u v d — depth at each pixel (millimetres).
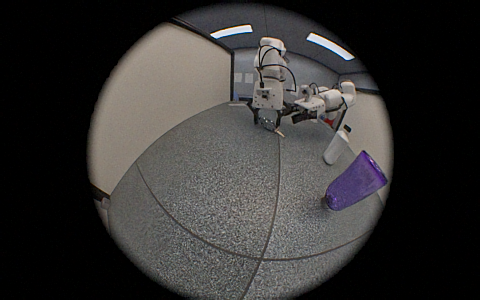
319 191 119
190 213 96
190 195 119
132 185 88
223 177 151
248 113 440
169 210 89
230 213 105
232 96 770
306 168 168
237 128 293
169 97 232
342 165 169
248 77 1615
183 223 80
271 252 56
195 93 370
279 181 147
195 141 232
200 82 357
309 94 168
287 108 218
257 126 313
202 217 95
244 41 662
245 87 1854
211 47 221
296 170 165
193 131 279
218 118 370
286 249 54
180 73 206
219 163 175
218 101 625
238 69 1495
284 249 55
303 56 633
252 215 103
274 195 127
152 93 143
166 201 99
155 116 206
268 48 100
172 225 71
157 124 230
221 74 486
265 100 221
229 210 108
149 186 108
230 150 206
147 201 83
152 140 226
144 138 183
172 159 175
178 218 84
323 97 150
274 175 157
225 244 68
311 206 100
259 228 88
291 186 137
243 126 307
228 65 491
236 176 154
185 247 51
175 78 201
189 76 264
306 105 185
